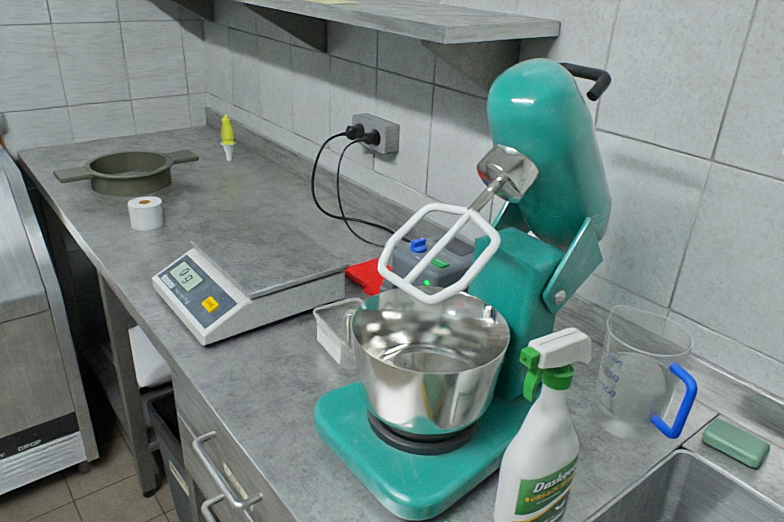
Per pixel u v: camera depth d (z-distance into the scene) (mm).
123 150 2014
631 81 966
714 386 966
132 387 1692
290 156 1868
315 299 1168
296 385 987
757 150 847
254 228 1304
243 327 1088
